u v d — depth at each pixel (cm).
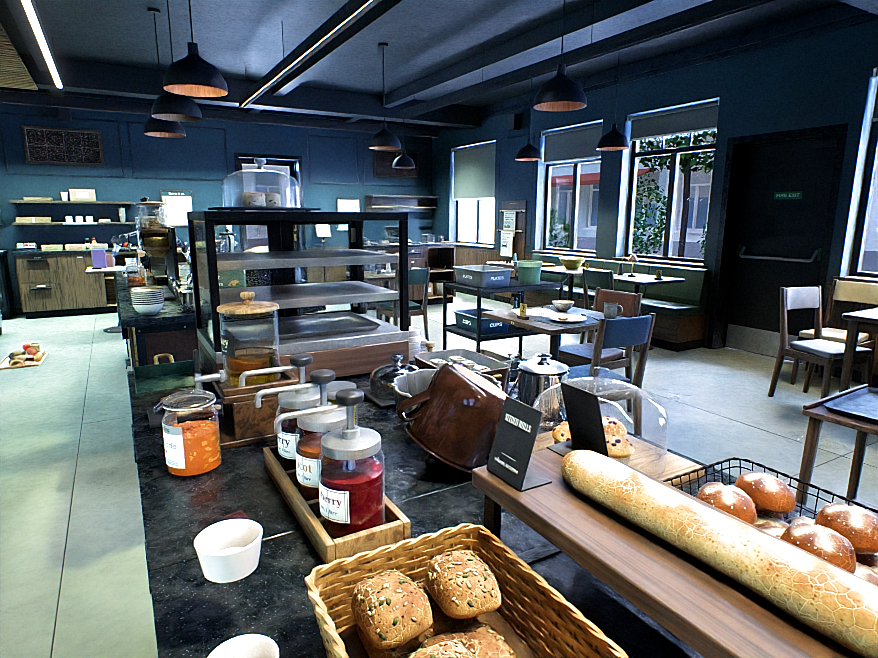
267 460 107.5
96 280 774.8
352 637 65.4
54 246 744.9
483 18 495.5
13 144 745.6
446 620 64.0
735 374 498.0
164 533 87.8
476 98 837.3
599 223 709.9
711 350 586.1
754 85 526.3
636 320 299.4
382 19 452.0
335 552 78.8
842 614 44.3
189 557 81.7
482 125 906.4
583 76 702.3
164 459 114.2
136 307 271.6
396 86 760.2
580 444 84.5
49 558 229.8
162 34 542.3
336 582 66.9
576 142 740.5
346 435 82.9
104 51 599.8
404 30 528.5
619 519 64.2
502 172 872.9
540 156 699.6
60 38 555.6
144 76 667.5
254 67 663.6
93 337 639.3
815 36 478.1
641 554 57.6
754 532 53.6
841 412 196.5
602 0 451.3
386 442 123.0
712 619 48.3
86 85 641.1
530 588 65.1
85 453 330.3
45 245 741.0
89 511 266.1
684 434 361.5
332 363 166.0
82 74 637.5
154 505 96.2
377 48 586.1
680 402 423.4
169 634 66.7
